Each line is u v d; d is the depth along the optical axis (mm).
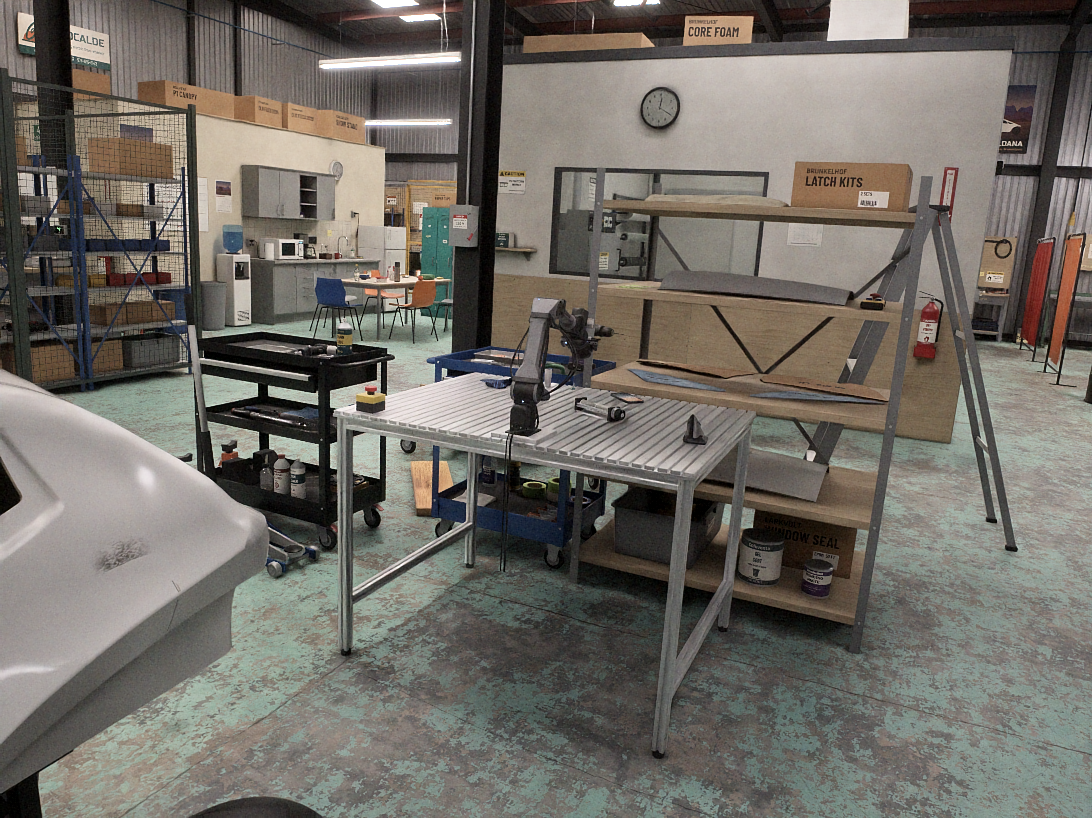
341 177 12720
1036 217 14189
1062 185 14187
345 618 2698
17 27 12067
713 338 7044
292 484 3649
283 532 3783
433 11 16503
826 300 2940
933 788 2202
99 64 13307
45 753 980
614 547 3423
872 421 2780
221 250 10800
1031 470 5683
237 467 3844
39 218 6336
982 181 5939
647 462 2183
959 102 5912
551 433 2363
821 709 2569
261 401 4144
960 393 8789
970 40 5798
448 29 18063
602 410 2617
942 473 5474
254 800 1188
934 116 6002
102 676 882
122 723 2283
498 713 2457
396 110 19973
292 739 2268
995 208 14720
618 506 3350
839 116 6292
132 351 6881
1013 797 2174
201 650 1215
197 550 1010
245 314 10859
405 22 17841
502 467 5038
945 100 5950
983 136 5883
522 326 7847
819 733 2439
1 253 5691
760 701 2599
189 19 14797
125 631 883
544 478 4862
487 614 3094
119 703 1080
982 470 4450
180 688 2477
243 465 3877
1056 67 13906
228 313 10732
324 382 3382
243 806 1155
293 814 1194
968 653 2980
